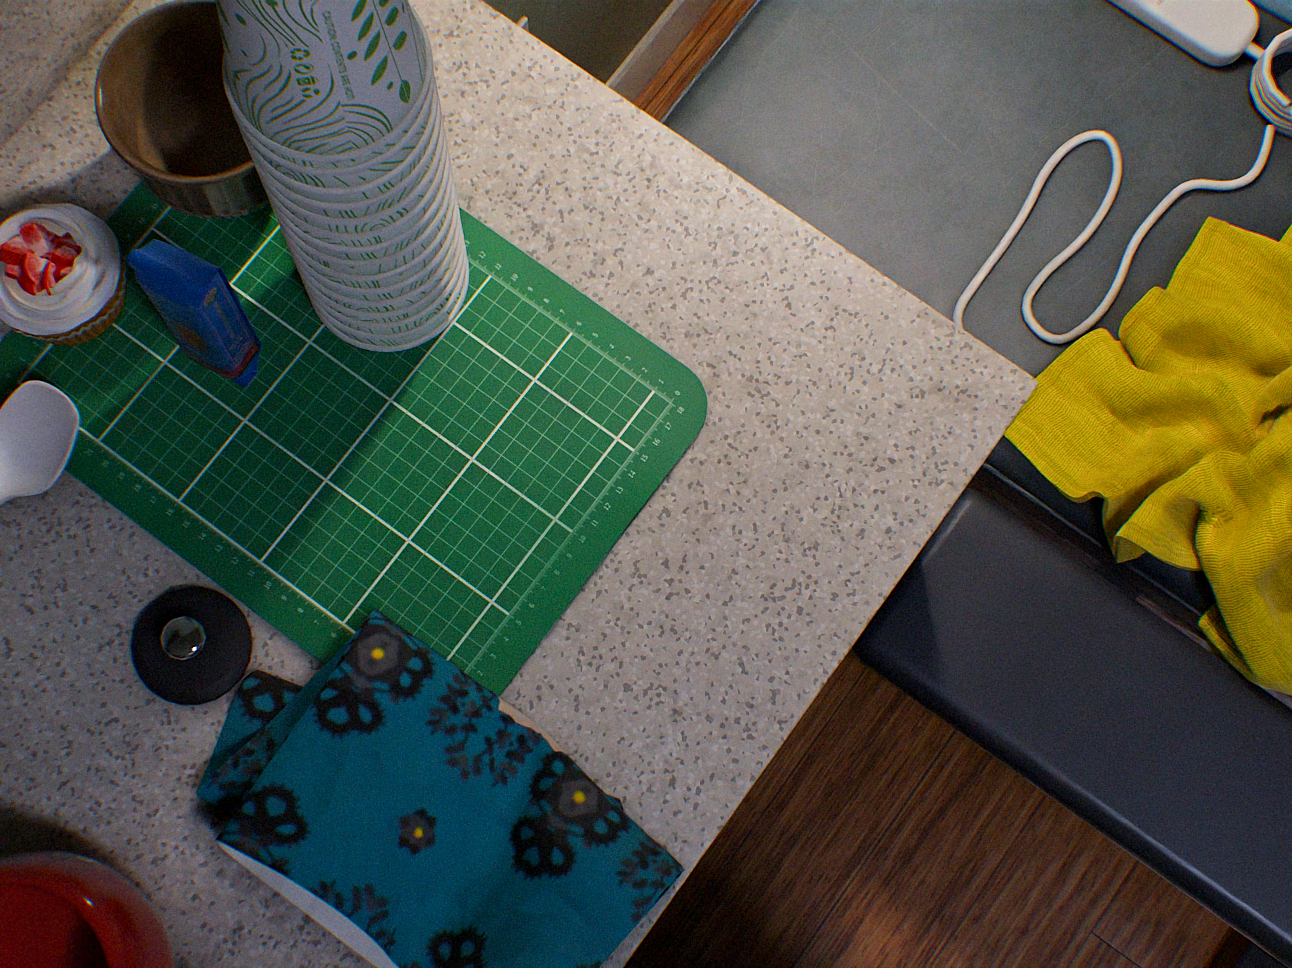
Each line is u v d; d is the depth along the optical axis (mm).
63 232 922
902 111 1278
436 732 885
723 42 1310
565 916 857
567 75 995
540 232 973
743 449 947
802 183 1264
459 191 978
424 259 860
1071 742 1189
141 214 968
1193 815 1179
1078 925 1756
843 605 929
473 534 930
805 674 920
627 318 963
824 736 1794
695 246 973
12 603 920
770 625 926
